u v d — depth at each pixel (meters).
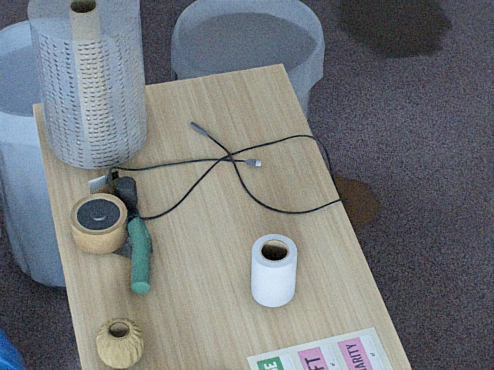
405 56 3.439
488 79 3.373
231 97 2.244
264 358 1.816
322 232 2.001
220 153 2.137
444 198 3.040
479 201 3.032
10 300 2.806
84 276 1.934
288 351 1.825
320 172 2.102
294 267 1.845
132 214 2.028
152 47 3.476
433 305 2.792
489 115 3.265
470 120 3.250
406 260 2.892
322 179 2.090
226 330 1.856
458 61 3.430
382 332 1.851
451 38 3.506
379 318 1.871
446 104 3.297
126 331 1.776
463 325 2.749
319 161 2.122
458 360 2.678
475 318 2.763
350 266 1.948
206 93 2.252
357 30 3.525
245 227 2.010
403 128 3.227
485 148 3.171
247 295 1.905
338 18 3.572
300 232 2.001
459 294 2.815
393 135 3.208
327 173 2.100
